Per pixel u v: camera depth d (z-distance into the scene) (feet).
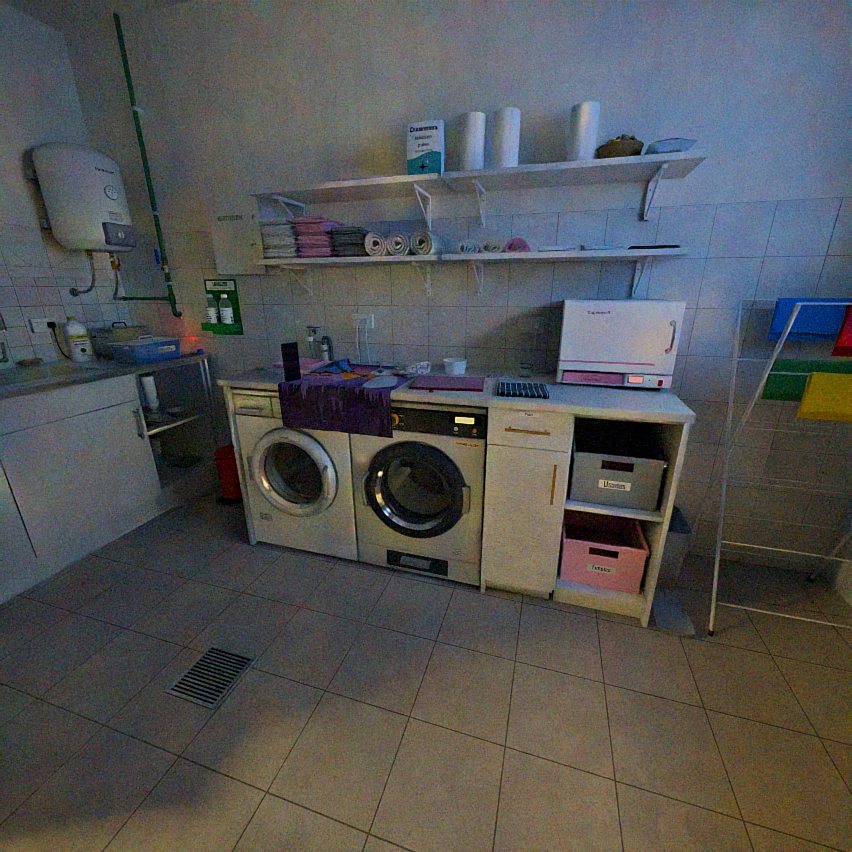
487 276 6.302
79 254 7.677
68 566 6.441
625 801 3.472
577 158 5.081
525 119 5.535
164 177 7.417
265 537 6.904
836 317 4.929
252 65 6.364
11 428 5.441
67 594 5.849
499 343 6.563
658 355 4.938
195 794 3.528
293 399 5.618
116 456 6.814
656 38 4.899
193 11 6.375
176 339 7.705
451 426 5.236
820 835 3.253
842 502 5.829
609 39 5.028
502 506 5.250
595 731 4.021
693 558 6.590
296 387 5.547
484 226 6.059
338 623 5.329
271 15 6.065
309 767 3.725
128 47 6.863
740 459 6.047
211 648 4.951
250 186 6.985
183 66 6.688
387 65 5.820
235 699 4.345
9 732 4.027
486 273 6.293
